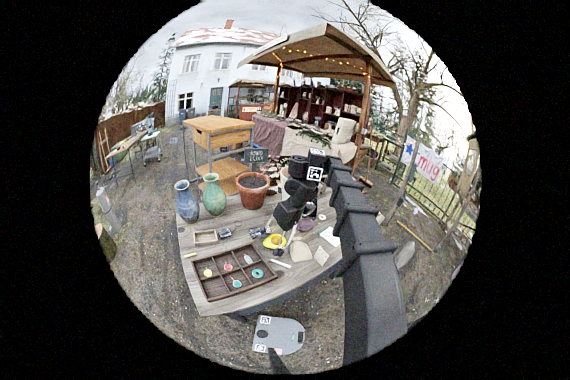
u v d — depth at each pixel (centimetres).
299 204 37.2
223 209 61.9
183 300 63.4
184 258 39.5
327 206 79.7
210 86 669.4
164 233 116.8
